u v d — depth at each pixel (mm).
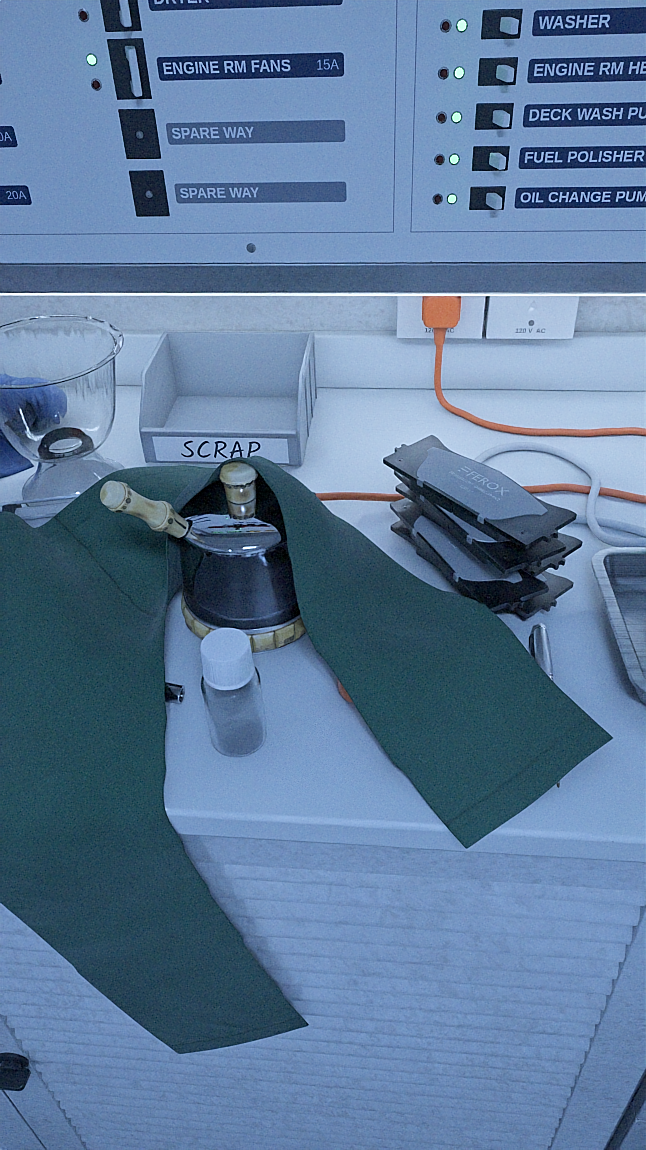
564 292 707
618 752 536
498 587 612
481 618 592
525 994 664
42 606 578
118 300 891
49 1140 994
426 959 638
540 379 887
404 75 613
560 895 564
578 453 801
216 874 587
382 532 719
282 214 683
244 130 646
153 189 679
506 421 851
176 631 636
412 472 643
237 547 555
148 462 817
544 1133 843
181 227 697
